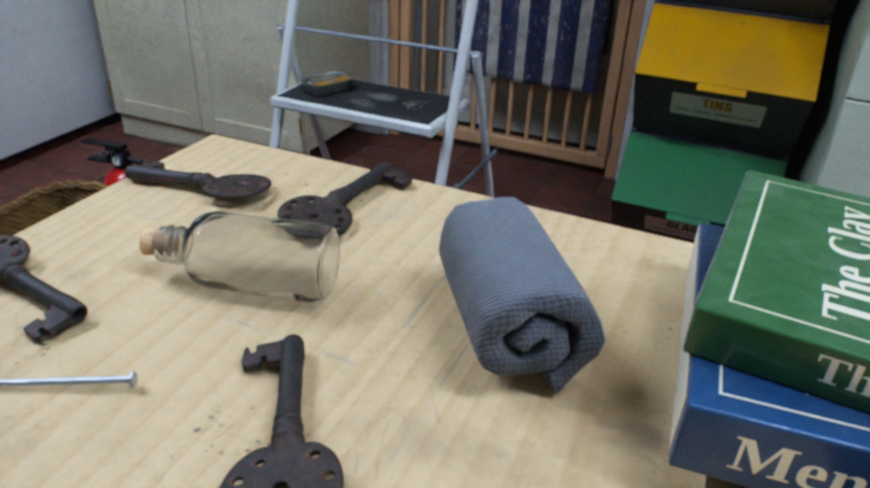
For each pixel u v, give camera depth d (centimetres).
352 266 37.5
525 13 202.9
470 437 26.9
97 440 26.1
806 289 24.0
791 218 28.7
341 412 27.9
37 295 32.7
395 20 224.3
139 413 27.5
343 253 38.6
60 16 216.8
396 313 33.9
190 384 29.0
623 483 25.1
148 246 34.4
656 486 25.0
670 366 30.9
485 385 29.5
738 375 23.1
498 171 220.8
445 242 32.1
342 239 40.0
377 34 226.5
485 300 26.7
